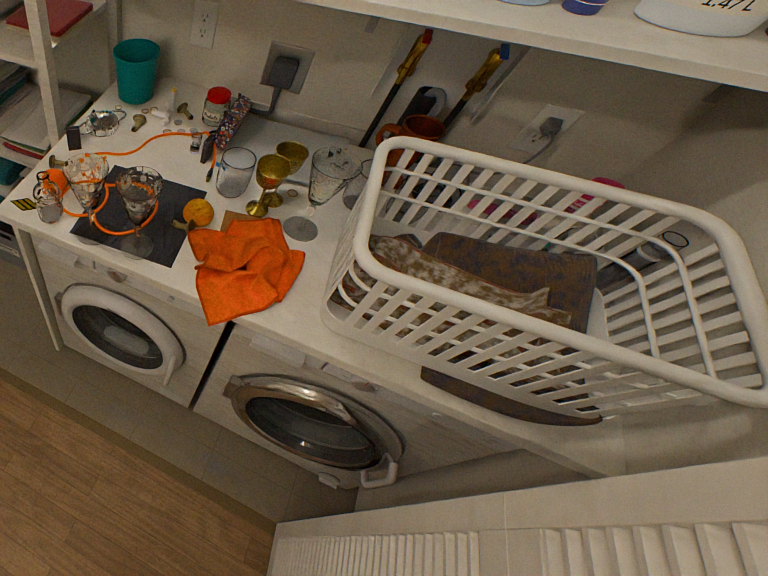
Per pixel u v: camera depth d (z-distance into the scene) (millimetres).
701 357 616
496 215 768
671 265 667
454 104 962
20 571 1363
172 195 999
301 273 866
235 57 1130
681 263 652
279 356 931
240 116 988
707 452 561
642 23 623
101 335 1495
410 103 974
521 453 854
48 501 1472
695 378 494
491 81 897
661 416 634
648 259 729
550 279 751
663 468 602
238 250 846
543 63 838
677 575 358
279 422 1318
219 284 850
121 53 1168
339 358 762
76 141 1082
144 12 1159
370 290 641
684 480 374
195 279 867
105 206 988
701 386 494
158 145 1104
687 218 639
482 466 942
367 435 971
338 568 914
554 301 753
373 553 803
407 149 756
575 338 527
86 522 1432
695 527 358
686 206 635
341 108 1096
